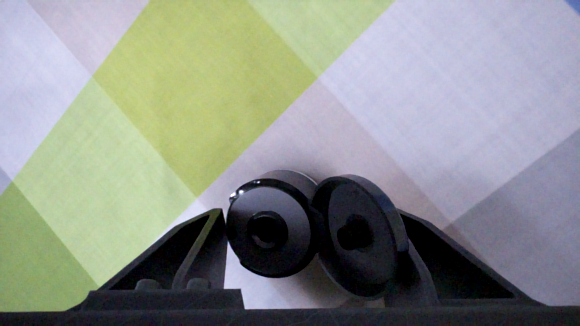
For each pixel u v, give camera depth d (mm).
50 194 164
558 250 116
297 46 127
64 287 169
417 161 123
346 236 102
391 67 120
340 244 100
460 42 114
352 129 126
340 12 122
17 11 155
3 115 164
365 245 98
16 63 158
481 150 117
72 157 158
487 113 115
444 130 119
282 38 128
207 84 138
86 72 150
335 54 124
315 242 115
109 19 144
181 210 148
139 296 55
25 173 166
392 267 93
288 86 130
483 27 112
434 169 122
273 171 129
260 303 145
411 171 123
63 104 155
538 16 108
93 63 149
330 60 125
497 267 121
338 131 128
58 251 167
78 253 164
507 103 113
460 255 95
